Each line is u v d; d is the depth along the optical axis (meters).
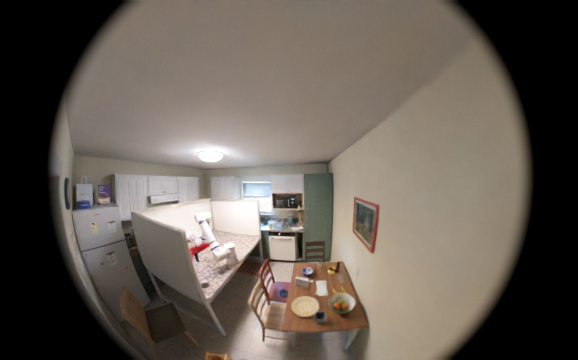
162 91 0.324
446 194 0.278
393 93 0.424
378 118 0.703
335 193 2.419
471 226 0.146
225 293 1.545
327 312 0.767
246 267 2.434
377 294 0.610
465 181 0.192
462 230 0.180
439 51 0.120
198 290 0.729
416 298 0.276
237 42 0.232
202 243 1.728
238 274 2.149
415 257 0.391
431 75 0.229
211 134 0.942
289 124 0.888
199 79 0.345
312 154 2.020
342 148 1.602
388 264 0.603
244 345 0.666
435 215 0.326
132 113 0.349
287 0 0.122
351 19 0.155
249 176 3.413
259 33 0.215
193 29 0.144
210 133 0.918
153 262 0.815
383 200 0.787
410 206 0.501
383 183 0.793
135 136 0.596
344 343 0.662
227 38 0.210
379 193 0.848
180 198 2.194
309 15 0.163
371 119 0.733
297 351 0.639
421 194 0.426
